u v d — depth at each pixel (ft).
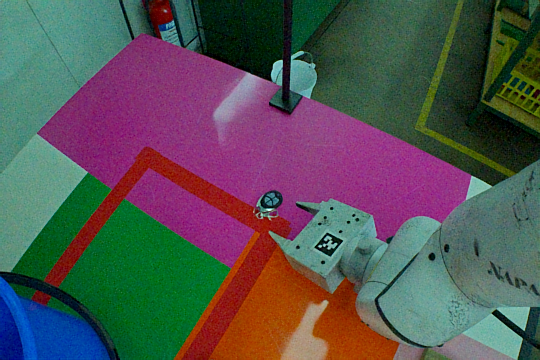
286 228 2.007
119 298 1.789
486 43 7.147
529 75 5.439
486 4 8.104
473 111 5.563
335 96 6.136
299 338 1.699
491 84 4.971
